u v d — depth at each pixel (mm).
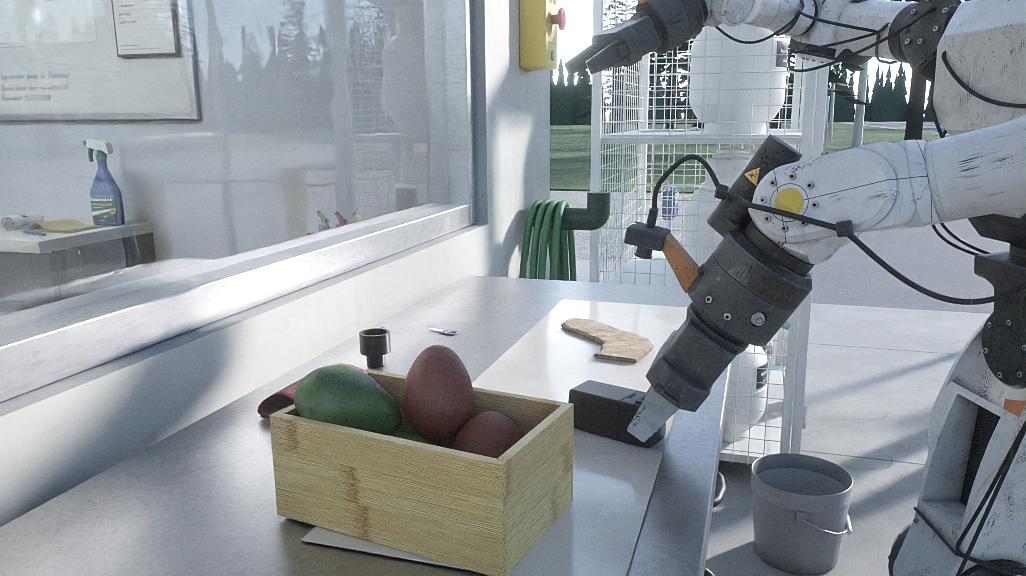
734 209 693
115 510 644
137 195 2566
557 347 1080
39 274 2231
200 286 911
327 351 1077
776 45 2449
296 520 626
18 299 2275
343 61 2248
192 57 2380
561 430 611
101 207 2456
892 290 5568
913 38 1101
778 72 2473
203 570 558
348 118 2280
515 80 1925
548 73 2212
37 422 682
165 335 860
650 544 587
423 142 2225
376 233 1323
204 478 700
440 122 1720
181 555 577
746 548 2272
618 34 1154
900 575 1070
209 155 2451
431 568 558
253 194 2431
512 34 1882
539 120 2151
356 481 583
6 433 654
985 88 901
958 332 4491
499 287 1472
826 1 1314
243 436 792
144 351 828
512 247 1979
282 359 1034
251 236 2465
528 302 1352
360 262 1275
